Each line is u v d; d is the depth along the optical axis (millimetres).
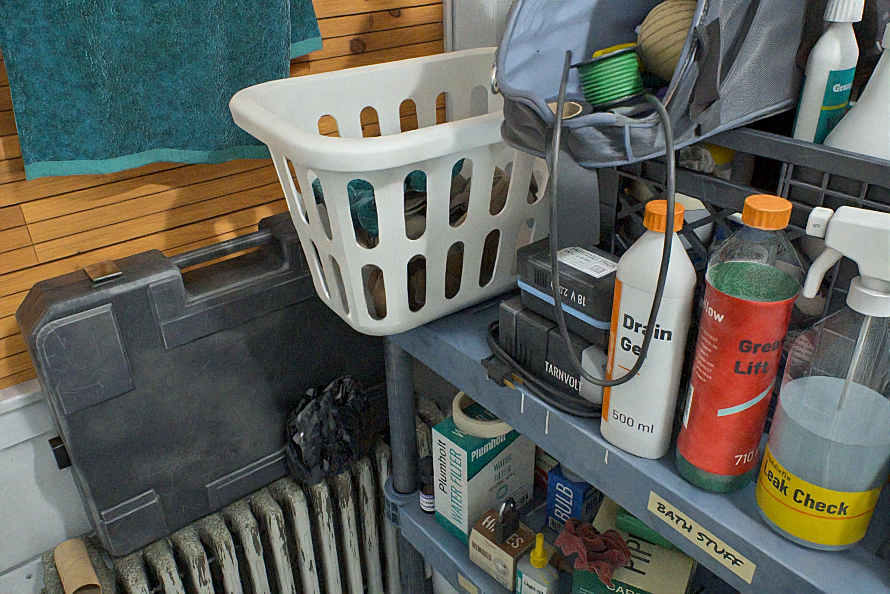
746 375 597
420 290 913
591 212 615
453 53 1012
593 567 861
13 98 858
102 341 951
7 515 1121
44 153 907
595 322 728
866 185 580
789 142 618
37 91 874
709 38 574
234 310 1058
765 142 635
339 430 1225
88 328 933
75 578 1030
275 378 1159
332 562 1334
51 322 907
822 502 576
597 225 623
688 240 736
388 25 1221
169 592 1122
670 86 587
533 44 712
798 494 586
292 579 1288
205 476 1145
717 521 636
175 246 1130
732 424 622
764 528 626
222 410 1118
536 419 802
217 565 1191
